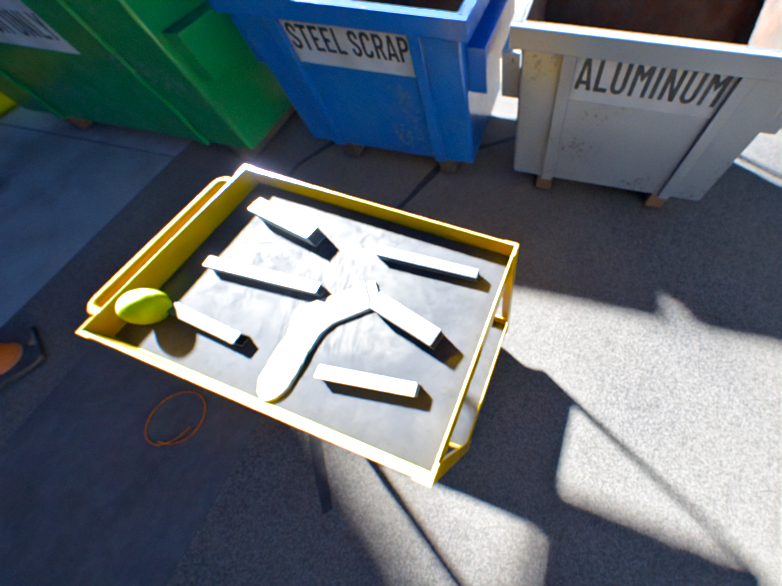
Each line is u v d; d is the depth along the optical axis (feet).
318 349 1.925
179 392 4.015
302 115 5.342
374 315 2.033
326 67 4.412
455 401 1.783
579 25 5.198
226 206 2.397
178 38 4.042
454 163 5.774
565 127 4.394
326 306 2.035
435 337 1.831
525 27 3.316
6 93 5.788
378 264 2.218
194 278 2.159
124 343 1.913
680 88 3.603
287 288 2.120
